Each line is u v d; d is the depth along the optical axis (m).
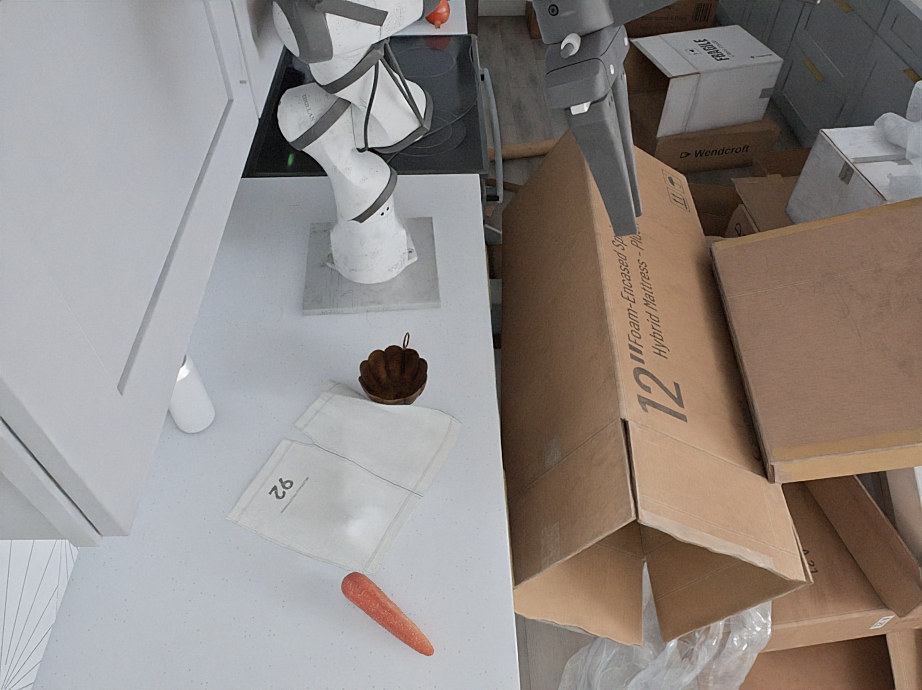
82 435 0.421
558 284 1.481
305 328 1.306
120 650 0.912
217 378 1.226
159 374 0.540
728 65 2.883
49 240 0.400
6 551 0.836
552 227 1.630
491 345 1.276
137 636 0.924
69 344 0.409
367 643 0.919
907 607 1.340
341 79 1.000
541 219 1.709
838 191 1.895
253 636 0.925
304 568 0.990
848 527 1.483
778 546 1.102
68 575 0.975
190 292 0.610
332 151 1.152
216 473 1.095
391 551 1.007
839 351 1.243
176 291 0.578
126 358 0.497
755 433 1.262
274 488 1.075
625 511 0.993
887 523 1.169
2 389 0.352
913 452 1.084
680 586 1.331
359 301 1.331
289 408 1.181
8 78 0.362
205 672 0.894
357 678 0.889
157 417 0.534
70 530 0.462
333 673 0.893
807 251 1.444
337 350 1.269
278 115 1.132
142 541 1.017
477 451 1.122
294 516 1.042
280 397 1.197
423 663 0.902
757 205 2.188
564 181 1.668
